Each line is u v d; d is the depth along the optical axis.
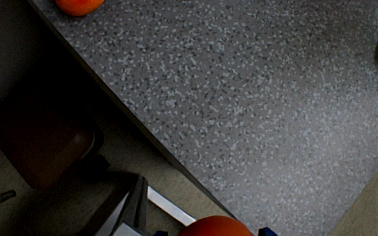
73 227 1.059
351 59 0.268
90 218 1.072
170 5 0.248
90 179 1.038
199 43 0.248
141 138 1.123
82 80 1.112
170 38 0.246
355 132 0.262
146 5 0.245
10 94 0.851
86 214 1.071
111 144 1.107
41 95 0.742
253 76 0.252
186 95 0.243
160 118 0.239
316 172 0.253
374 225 1.227
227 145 0.244
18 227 1.025
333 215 0.252
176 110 0.241
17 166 0.723
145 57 0.242
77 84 1.108
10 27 0.599
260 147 0.248
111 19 0.241
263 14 0.258
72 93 1.103
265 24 0.258
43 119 0.738
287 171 0.249
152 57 0.242
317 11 0.267
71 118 0.753
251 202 0.243
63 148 0.740
